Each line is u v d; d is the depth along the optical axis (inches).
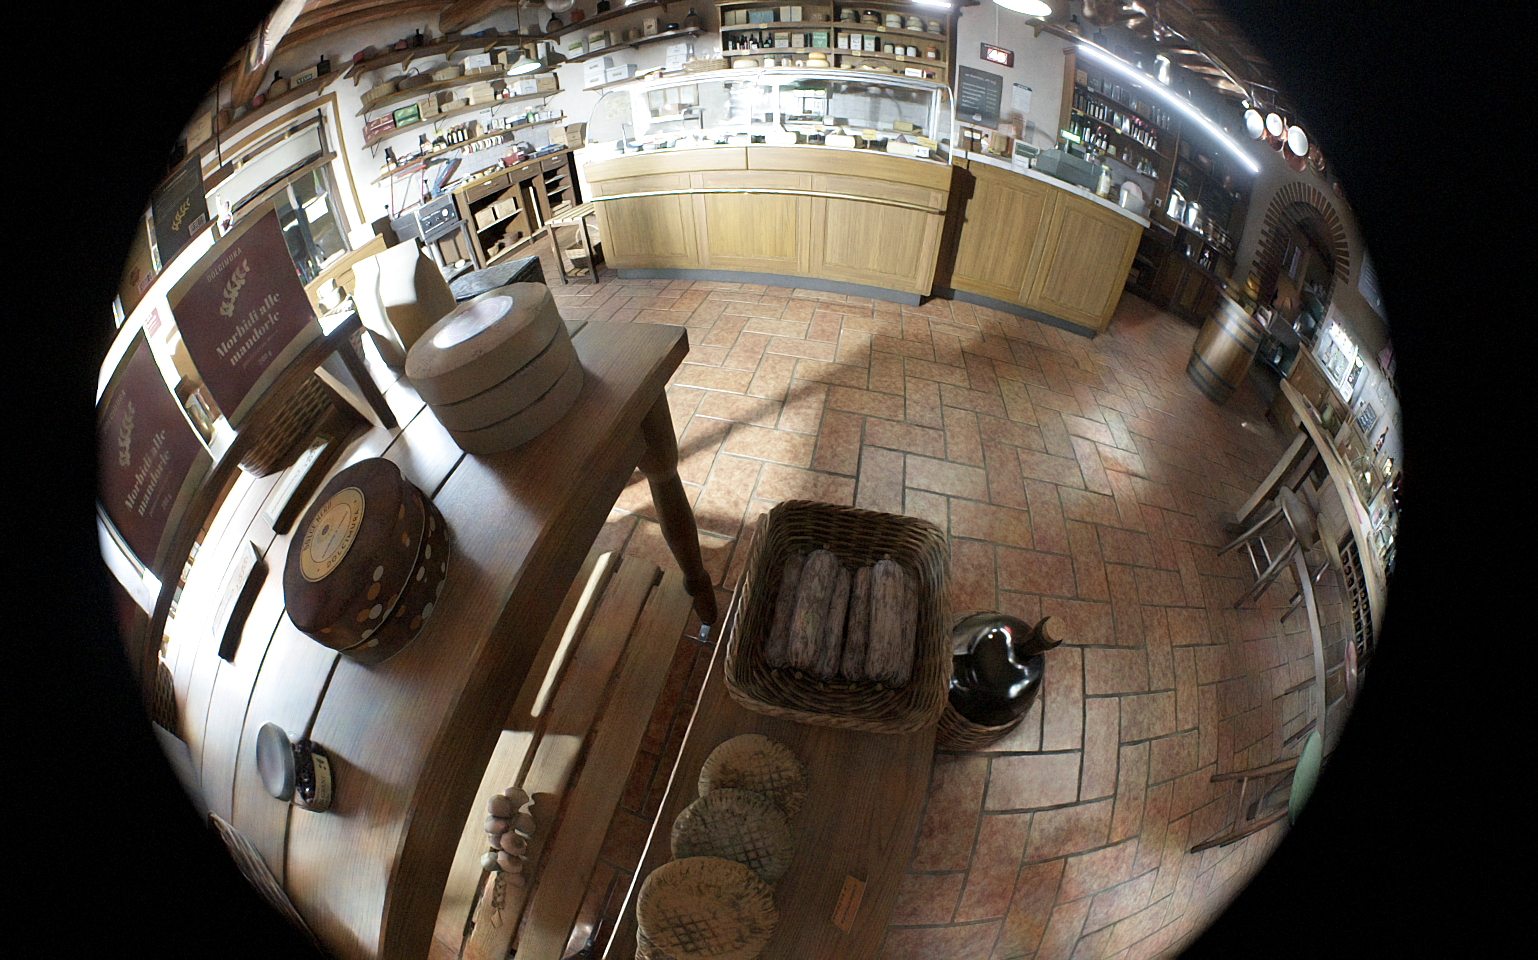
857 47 90.85
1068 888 13.46
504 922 11.35
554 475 11.24
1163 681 25.65
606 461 12.56
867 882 11.44
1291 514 17.56
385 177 73.90
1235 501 39.80
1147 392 62.32
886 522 22.29
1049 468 49.35
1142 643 29.87
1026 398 59.99
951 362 66.74
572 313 85.19
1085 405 58.83
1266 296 55.51
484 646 7.78
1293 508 18.00
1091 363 68.63
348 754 4.81
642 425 17.51
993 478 48.77
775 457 52.73
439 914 9.54
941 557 20.44
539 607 12.10
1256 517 35.93
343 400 13.29
